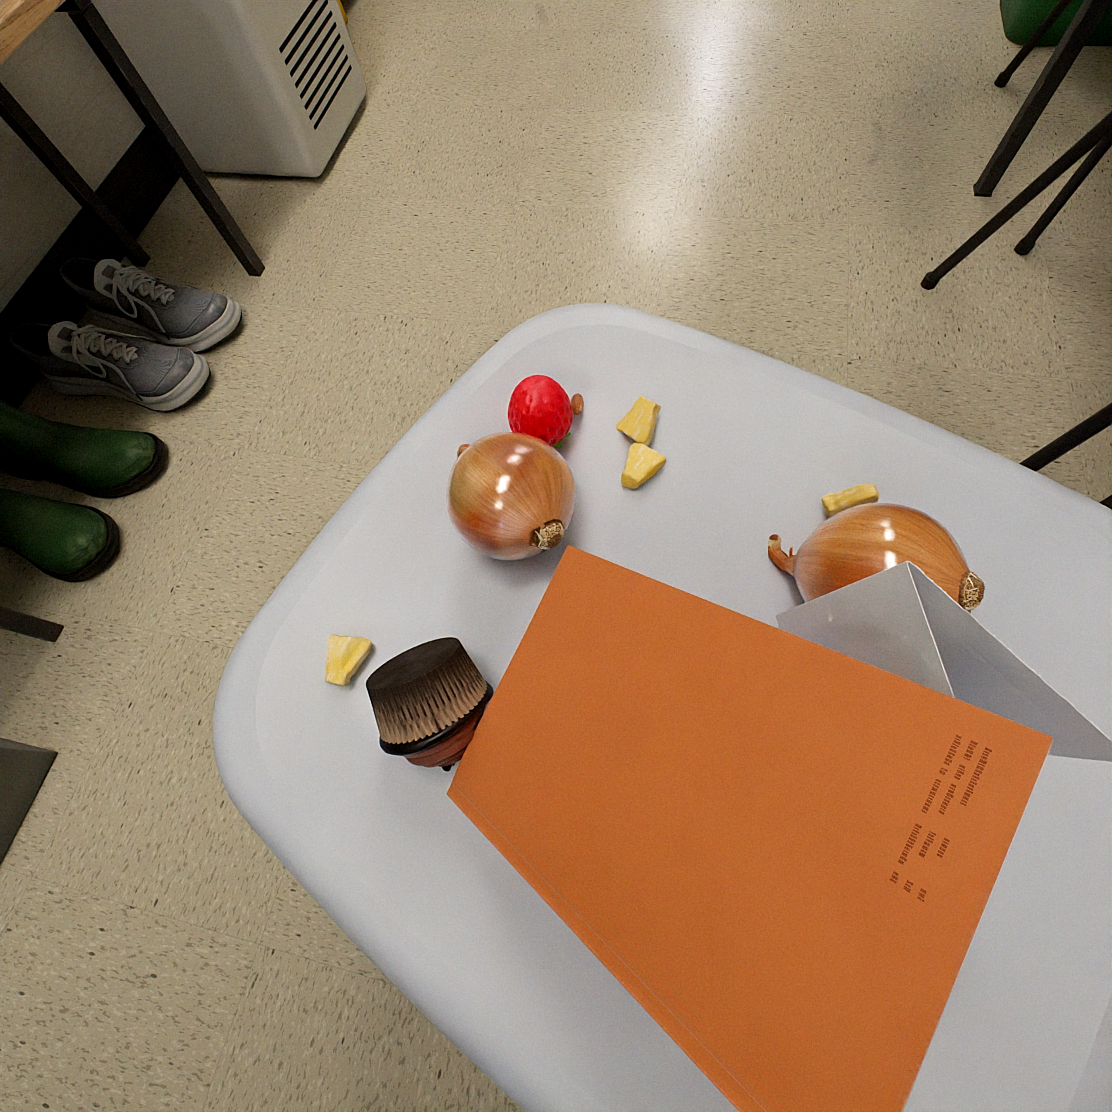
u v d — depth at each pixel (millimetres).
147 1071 589
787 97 1153
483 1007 268
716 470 392
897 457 372
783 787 205
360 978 606
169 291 968
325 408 928
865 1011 169
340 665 343
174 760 717
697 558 367
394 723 286
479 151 1169
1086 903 268
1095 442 784
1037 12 1104
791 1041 177
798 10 1276
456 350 954
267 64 977
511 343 435
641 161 1111
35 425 834
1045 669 320
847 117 1111
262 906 641
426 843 307
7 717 759
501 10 1389
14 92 917
